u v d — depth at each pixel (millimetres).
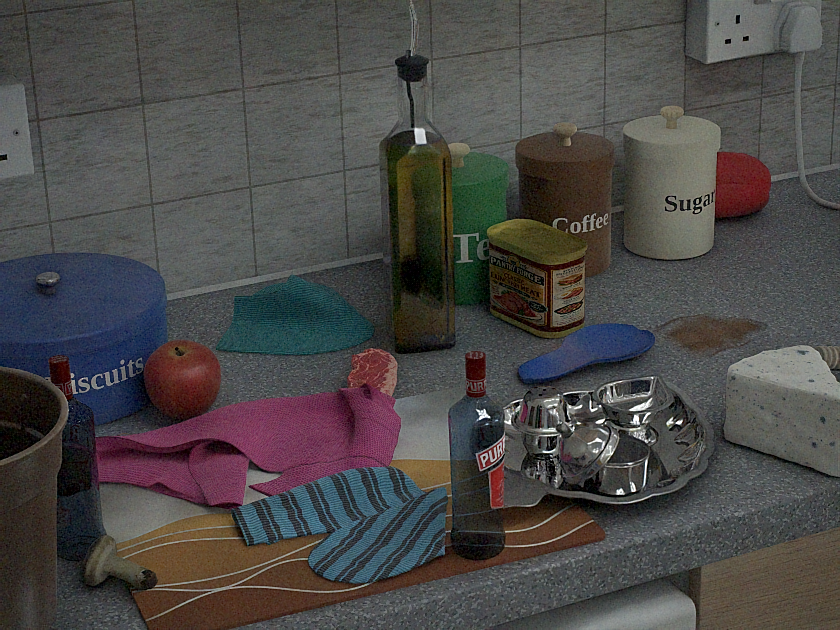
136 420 1541
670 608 1368
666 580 1402
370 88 1797
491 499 1292
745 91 1992
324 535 1349
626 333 1656
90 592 1292
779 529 1391
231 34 1715
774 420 1432
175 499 1406
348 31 1765
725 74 1973
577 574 1321
